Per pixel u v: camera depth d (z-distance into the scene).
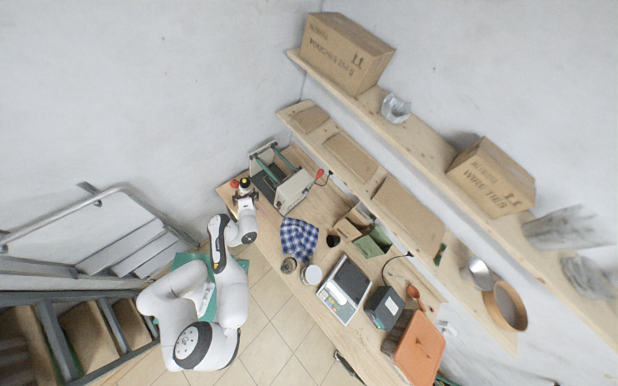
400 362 0.820
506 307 0.722
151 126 0.623
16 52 0.322
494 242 0.754
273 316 1.588
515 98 0.511
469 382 1.420
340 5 0.723
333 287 0.993
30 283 0.672
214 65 0.636
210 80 0.665
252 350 1.428
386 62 0.665
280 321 1.582
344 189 1.329
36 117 0.401
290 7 0.682
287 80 0.973
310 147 0.912
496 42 0.484
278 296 1.679
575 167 0.488
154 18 0.438
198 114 0.730
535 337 0.822
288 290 1.728
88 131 0.497
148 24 0.437
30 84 0.362
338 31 0.579
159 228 0.960
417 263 1.165
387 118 0.646
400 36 0.637
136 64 0.476
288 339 1.530
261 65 0.783
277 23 0.693
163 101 0.595
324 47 0.628
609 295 0.490
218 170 1.094
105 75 0.444
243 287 0.610
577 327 0.672
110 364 0.799
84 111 0.461
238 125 0.948
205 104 0.721
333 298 0.976
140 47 0.457
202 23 0.520
